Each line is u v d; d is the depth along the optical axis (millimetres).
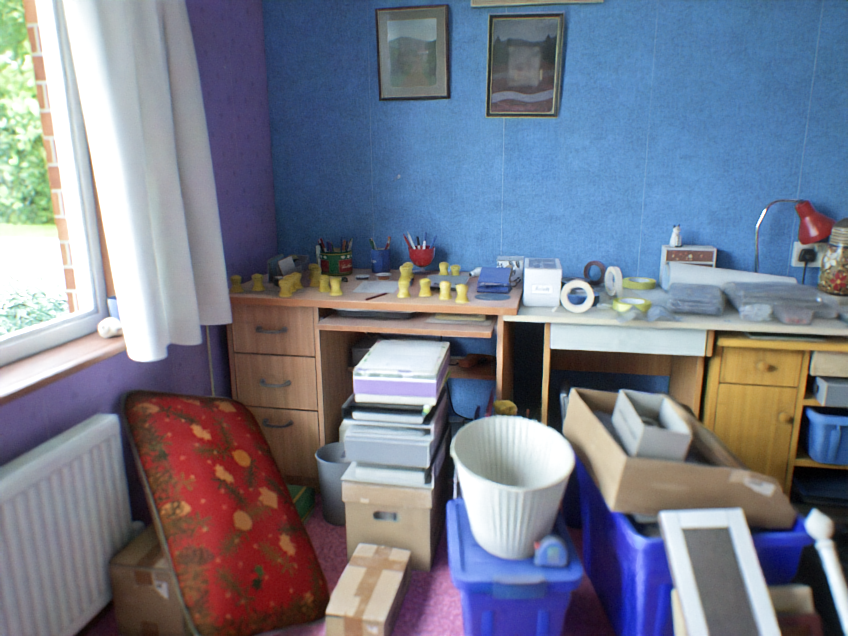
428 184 2602
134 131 1602
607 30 2336
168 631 1666
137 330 1693
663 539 1406
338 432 2465
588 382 2665
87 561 1590
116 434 1680
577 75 2393
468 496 1536
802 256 2334
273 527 1766
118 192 1603
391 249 2699
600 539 1746
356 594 1710
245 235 2510
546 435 1708
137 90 1657
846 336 1926
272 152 2702
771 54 2250
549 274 2101
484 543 1552
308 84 2603
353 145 2625
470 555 1535
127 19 1578
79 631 1691
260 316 2252
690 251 2358
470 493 1511
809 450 2038
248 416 2050
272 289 2313
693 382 2116
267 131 2655
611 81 2374
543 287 2115
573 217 2518
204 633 1473
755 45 2254
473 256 2636
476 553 1543
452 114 2517
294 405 2310
